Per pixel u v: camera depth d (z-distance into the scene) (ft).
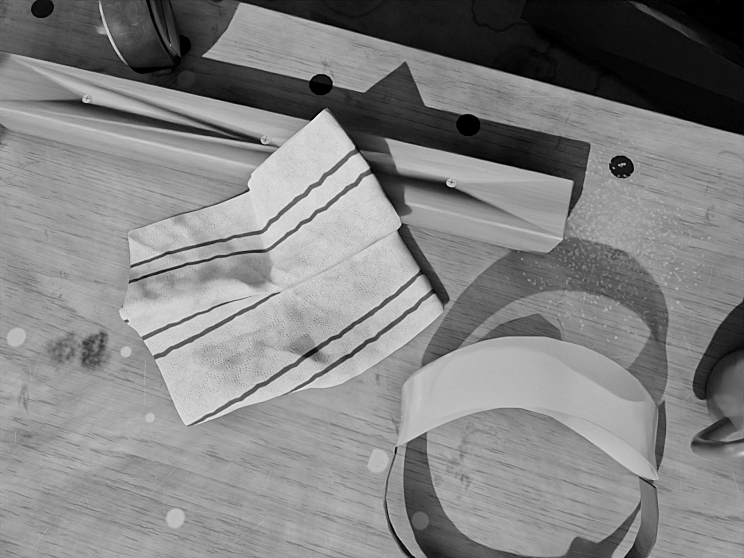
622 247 1.347
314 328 1.264
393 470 1.235
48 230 1.363
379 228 1.188
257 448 1.247
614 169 1.391
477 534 1.205
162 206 1.376
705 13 3.697
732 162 1.395
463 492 1.224
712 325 1.304
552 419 1.258
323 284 1.313
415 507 1.218
